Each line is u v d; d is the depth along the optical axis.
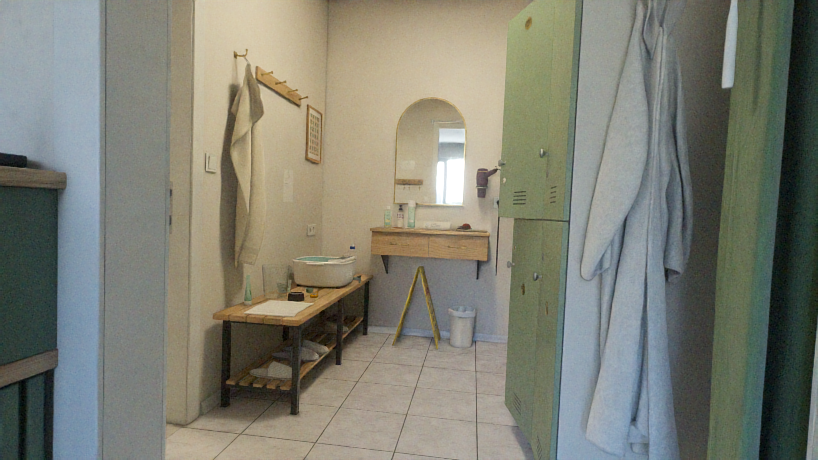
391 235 3.059
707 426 1.214
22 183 0.553
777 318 0.720
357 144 3.415
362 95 3.394
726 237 0.817
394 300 3.424
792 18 0.655
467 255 2.989
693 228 1.198
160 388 0.747
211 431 1.851
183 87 1.833
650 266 1.057
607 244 1.112
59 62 0.606
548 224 1.481
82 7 0.597
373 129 3.392
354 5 3.373
